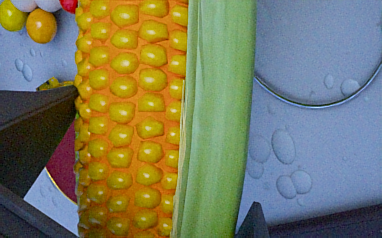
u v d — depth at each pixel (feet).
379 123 0.782
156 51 0.547
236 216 0.582
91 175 0.565
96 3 0.564
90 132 0.579
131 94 0.551
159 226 0.561
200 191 0.563
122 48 0.555
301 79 0.829
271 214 0.948
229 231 0.567
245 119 0.565
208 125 0.561
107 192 0.565
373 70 0.761
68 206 1.278
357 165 0.824
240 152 0.564
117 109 0.548
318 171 0.866
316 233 0.874
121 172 0.556
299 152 0.874
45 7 1.004
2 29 1.195
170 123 0.558
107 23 0.560
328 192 0.868
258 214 0.598
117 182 0.552
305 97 0.835
